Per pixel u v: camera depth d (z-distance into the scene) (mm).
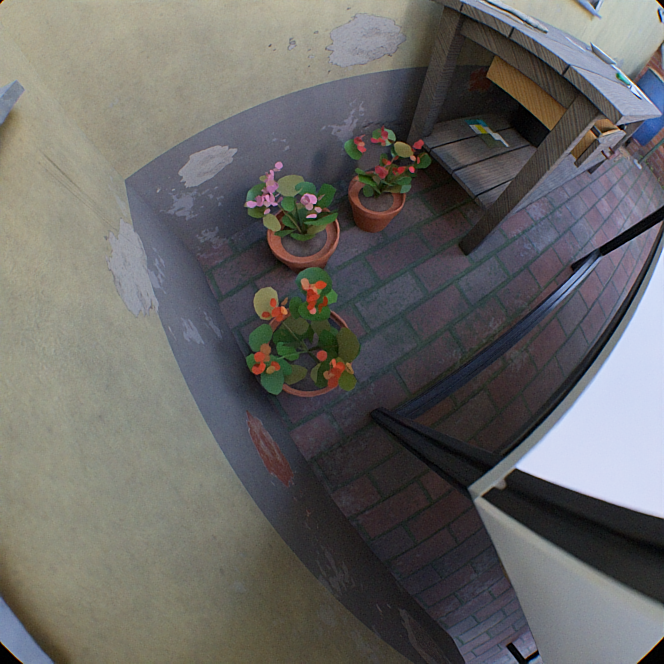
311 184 703
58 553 64
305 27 379
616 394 178
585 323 937
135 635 60
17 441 84
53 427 123
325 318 616
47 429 116
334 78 569
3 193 113
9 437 78
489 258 996
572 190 1121
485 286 969
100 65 221
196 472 282
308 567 340
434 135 821
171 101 406
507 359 907
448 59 478
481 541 745
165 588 117
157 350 365
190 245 908
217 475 322
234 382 651
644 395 175
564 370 892
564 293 734
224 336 803
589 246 1033
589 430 171
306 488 643
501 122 872
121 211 432
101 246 313
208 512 247
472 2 269
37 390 122
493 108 978
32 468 85
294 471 651
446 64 496
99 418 181
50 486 92
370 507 798
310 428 861
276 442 674
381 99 718
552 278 983
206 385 478
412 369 902
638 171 1308
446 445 318
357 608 338
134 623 68
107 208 370
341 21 388
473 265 987
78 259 243
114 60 233
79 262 244
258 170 782
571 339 921
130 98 334
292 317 647
